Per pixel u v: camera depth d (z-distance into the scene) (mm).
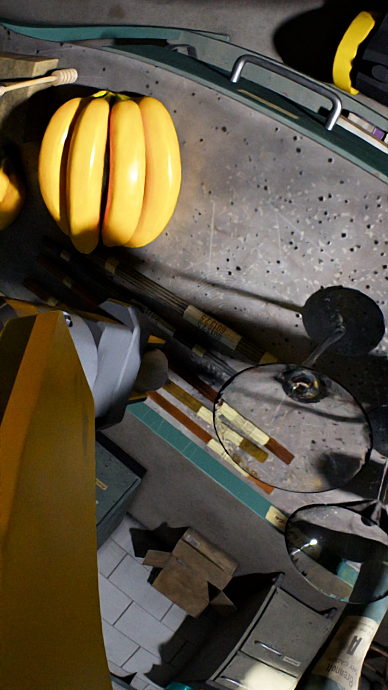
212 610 2518
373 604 448
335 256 388
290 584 2165
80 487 53
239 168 396
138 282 520
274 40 951
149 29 764
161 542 2722
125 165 385
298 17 870
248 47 1007
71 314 313
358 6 804
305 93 804
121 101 381
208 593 2415
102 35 681
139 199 409
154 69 387
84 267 575
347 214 363
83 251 481
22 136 478
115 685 2008
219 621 2428
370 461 481
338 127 441
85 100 394
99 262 543
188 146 413
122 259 541
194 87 377
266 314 461
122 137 377
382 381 424
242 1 915
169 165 403
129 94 417
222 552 2363
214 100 375
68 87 451
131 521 2757
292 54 955
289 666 1729
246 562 2287
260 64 412
